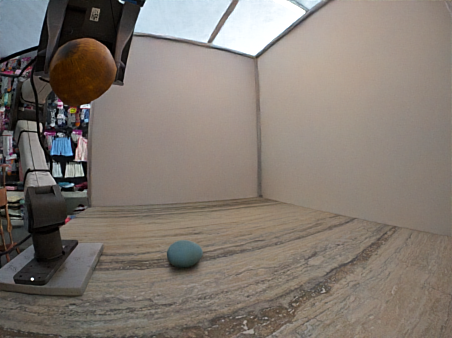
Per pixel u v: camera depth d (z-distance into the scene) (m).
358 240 0.420
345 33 0.589
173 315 0.211
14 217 1.319
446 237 0.287
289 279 0.296
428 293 0.152
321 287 0.256
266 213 0.807
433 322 0.101
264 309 0.223
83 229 0.516
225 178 1.187
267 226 0.622
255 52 2.500
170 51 1.023
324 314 0.193
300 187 0.932
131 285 0.271
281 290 0.266
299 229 0.568
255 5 1.550
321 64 0.746
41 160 0.282
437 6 0.215
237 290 0.275
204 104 1.122
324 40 0.702
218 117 1.162
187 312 0.220
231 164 1.203
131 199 0.960
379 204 0.534
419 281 0.188
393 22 0.385
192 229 0.601
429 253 0.254
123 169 0.941
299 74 0.891
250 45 2.326
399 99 0.442
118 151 0.928
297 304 0.225
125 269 0.321
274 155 1.137
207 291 0.273
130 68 0.932
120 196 0.935
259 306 0.231
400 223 0.451
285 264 0.353
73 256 0.304
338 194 0.713
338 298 0.219
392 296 0.183
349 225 0.552
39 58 0.116
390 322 0.138
